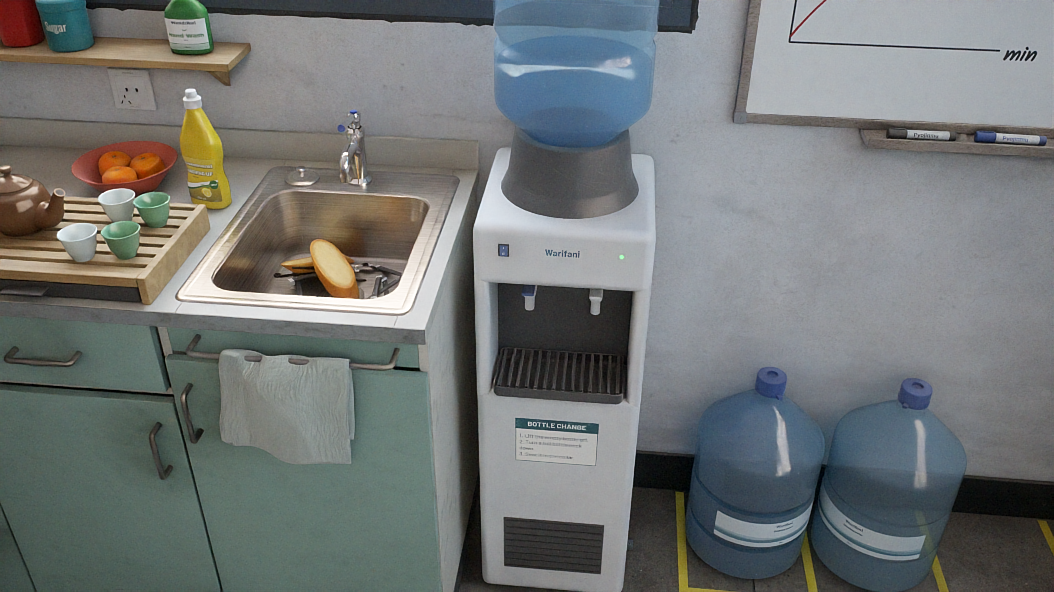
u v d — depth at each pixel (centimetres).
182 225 162.2
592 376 179.0
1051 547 221.2
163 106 193.6
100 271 150.5
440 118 188.9
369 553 176.7
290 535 176.2
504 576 206.3
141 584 188.5
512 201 165.8
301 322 147.4
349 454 158.4
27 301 151.2
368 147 192.7
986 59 170.5
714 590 209.9
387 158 193.6
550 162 158.8
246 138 194.3
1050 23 166.0
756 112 180.2
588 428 180.9
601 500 190.9
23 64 191.7
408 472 164.3
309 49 183.8
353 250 189.4
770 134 183.8
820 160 185.6
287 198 184.7
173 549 181.7
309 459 158.1
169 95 192.2
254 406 153.6
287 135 193.0
